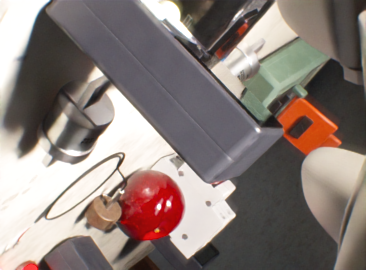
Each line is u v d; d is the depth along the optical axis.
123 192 0.645
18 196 0.489
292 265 1.243
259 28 0.604
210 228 0.720
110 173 0.629
